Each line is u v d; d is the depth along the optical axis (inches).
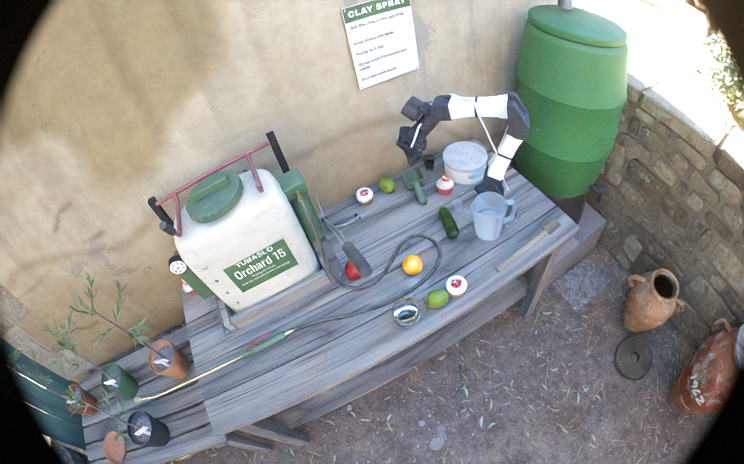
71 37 21.61
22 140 23.81
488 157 56.79
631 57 53.13
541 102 45.45
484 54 50.05
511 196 50.53
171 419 43.47
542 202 48.73
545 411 53.37
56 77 23.04
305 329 42.44
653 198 52.08
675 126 40.39
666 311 46.62
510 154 41.87
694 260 45.64
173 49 29.76
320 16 35.62
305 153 47.60
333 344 40.57
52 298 37.62
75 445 47.38
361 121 48.48
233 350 41.74
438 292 40.10
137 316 49.80
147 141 34.66
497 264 43.69
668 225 50.43
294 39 36.19
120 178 35.24
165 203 41.06
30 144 24.86
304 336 41.82
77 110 26.97
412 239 48.70
